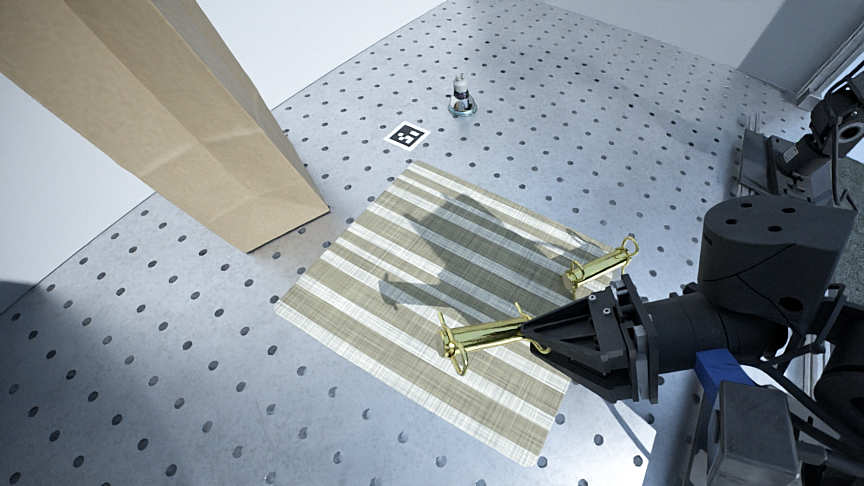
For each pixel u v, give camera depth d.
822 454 0.131
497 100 0.578
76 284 0.345
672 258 0.435
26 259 0.323
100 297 0.341
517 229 0.435
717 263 0.172
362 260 0.392
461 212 0.441
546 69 0.646
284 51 0.493
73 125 0.204
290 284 0.371
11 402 0.279
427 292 0.379
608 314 0.221
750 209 0.169
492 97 0.581
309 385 0.319
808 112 0.669
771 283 0.157
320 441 0.295
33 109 0.282
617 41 0.740
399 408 0.316
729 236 0.157
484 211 0.445
